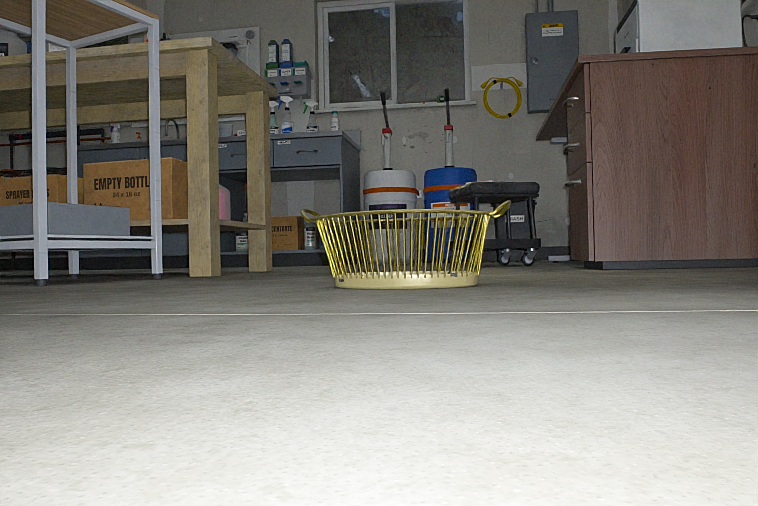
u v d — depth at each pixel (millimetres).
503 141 4485
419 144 4579
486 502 172
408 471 199
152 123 2090
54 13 2015
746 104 2007
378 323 627
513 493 178
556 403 283
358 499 177
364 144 4642
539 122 4445
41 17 1700
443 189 4148
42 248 1697
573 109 2331
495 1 4489
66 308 897
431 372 364
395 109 4605
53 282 1980
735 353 400
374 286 1235
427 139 4570
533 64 4346
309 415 271
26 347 497
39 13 1694
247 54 4670
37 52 1689
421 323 619
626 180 2068
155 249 2088
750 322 560
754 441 218
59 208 1822
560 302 828
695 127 2033
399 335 532
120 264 4322
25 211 1837
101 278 2304
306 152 4039
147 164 2322
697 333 498
